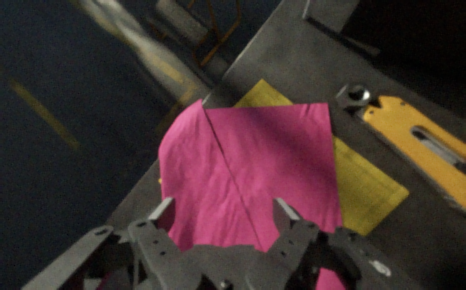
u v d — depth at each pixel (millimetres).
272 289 51
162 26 1217
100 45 1565
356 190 198
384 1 174
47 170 1392
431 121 189
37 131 1492
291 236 79
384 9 179
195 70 1329
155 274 57
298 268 63
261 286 51
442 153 184
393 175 196
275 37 258
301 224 98
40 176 1392
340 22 243
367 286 71
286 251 69
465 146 179
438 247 179
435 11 162
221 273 66
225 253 76
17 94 1616
